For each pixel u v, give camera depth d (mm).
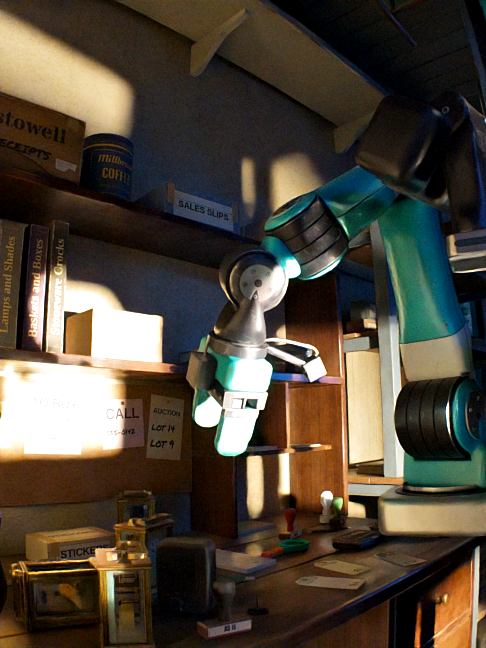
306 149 1870
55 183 926
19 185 898
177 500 1262
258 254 553
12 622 596
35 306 897
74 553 907
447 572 1000
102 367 949
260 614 658
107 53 1293
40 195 947
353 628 874
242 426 587
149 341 1070
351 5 1942
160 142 1385
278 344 1604
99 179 1059
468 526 581
